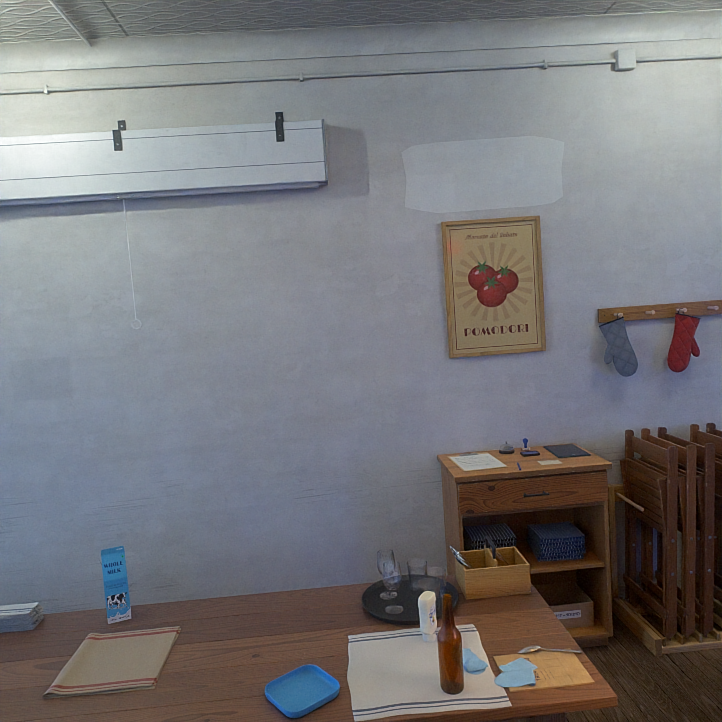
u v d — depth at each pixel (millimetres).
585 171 3326
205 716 1649
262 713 1645
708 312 3408
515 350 3359
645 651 3076
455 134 3269
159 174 3096
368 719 1589
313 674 1801
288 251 3263
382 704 1645
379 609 2156
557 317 3379
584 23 3210
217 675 1835
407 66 3226
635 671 2921
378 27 3110
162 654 1959
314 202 3252
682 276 3404
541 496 2991
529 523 3430
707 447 2979
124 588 2214
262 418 3324
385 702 1653
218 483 3337
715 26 3286
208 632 2092
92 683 1827
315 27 3073
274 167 3128
